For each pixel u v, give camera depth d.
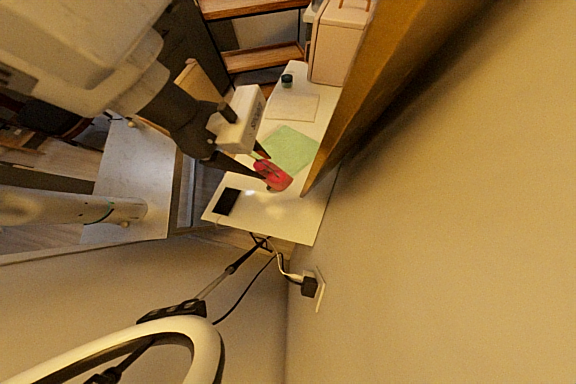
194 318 0.220
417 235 0.142
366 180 0.311
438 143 0.160
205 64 1.314
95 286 0.470
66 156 1.519
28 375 0.170
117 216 0.534
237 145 0.131
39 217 0.370
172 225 0.627
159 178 0.659
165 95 0.119
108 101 0.093
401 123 0.259
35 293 0.398
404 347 0.115
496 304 0.079
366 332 0.156
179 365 0.310
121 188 0.647
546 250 0.071
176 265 0.719
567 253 0.065
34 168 1.398
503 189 0.094
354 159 0.467
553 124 0.084
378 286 0.165
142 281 0.546
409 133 0.223
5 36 0.057
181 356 0.328
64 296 0.409
